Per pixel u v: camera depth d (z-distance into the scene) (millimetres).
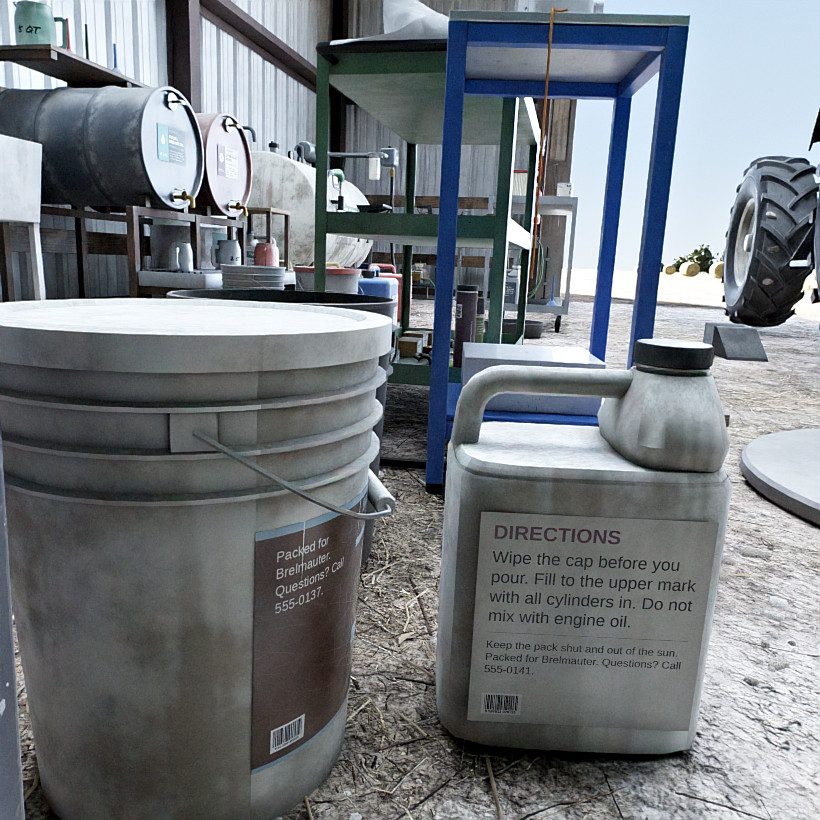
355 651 759
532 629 581
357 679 709
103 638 453
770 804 565
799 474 1374
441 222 1179
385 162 6247
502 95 1466
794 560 1055
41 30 3325
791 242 4692
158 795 485
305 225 5204
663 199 1148
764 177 4828
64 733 488
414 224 1604
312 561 492
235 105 6418
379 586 913
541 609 577
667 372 592
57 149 3342
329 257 5726
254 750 499
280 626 485
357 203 6200
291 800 536
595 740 603
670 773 595
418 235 1607
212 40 5906
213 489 434
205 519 437
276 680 494
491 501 564
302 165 5367
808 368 3312
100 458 410
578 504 558
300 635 500
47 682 483
